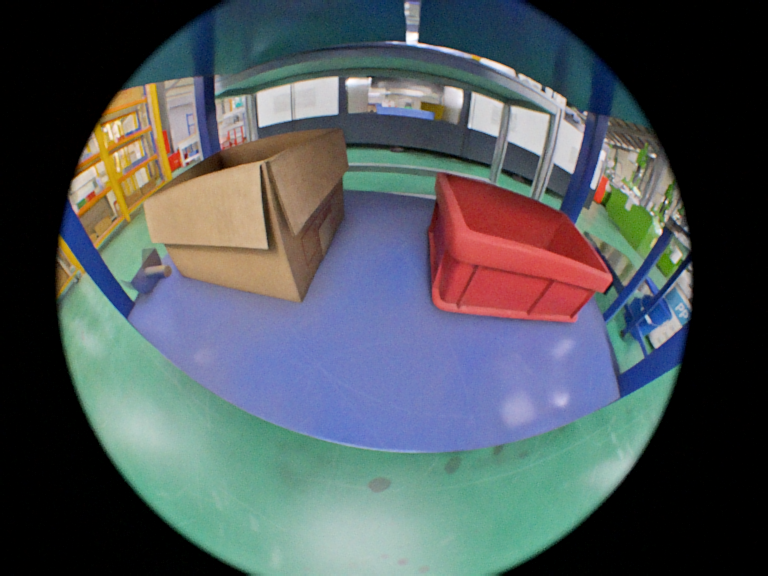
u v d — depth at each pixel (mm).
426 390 194
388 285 291
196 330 217
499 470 225
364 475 249
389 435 161
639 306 329
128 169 946
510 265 181
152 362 307
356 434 161
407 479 242
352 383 199
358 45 257
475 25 81
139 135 868
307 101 1300
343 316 254
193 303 248
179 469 144
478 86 505
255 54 166
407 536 142
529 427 146
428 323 251
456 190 312
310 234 259
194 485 134
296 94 1234
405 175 1159
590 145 203
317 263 302
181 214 161
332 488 224
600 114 113
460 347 228
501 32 74
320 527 152
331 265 314
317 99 1288
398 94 13521
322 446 285
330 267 311
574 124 813
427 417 174
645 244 1061
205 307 246
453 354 222
